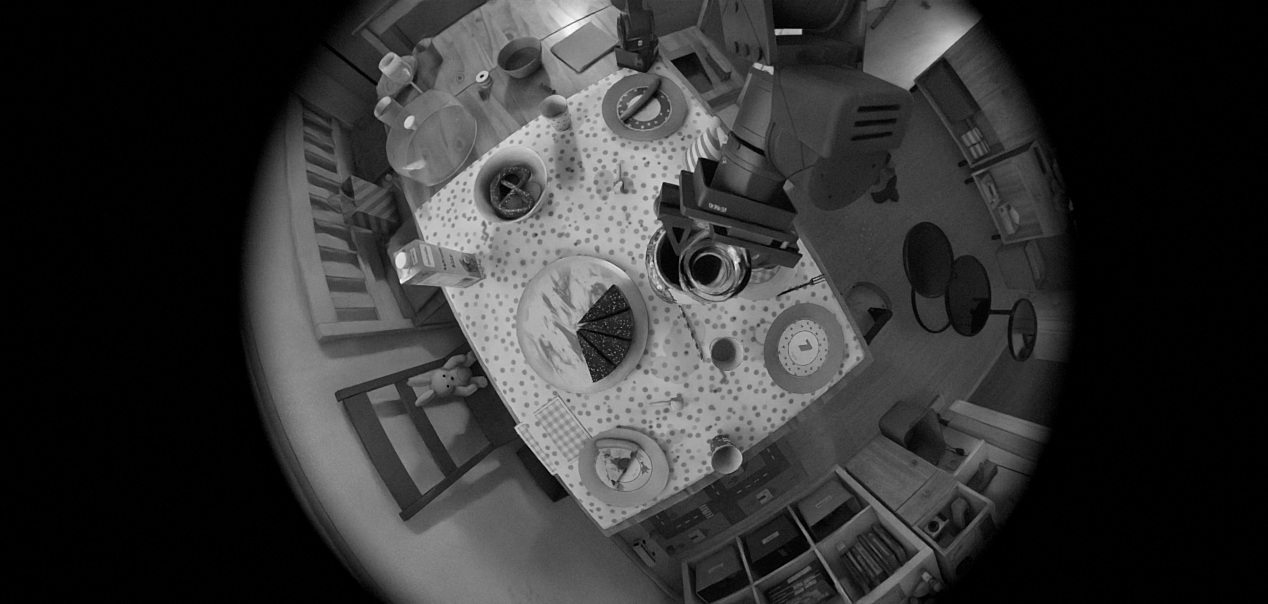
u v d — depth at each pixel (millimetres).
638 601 1032
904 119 103
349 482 443
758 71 166
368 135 991
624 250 670
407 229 930
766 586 949
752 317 663
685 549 1327
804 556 960
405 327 894
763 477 1356
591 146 685
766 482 1354
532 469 1117
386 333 813
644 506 634
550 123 644
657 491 625
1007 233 1331
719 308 664
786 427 648
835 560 956
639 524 1341
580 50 694
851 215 1445
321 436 440
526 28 713
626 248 671
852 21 118
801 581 893
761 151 212
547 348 644
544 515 1014
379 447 553
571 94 695
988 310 1140
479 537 685
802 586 859
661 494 636
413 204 677
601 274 655
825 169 129
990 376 1389
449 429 883
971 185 1470
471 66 704
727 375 655
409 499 543
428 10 1049
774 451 1365
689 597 1044
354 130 997
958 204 1459
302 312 537
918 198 1456
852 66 125
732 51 147
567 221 674
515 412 645
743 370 655
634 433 634
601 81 697
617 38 708
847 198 148
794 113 124
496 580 613
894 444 1184
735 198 203
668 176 681
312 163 730
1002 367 1392
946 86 1235
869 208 1448
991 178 1337
